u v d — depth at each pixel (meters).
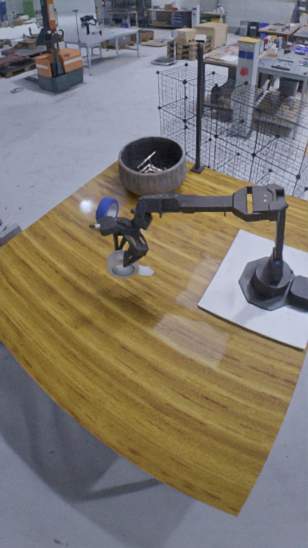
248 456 0.312
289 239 0.968
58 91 4.607
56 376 0.478
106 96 4.535
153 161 1.407
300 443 0.641
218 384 0.500
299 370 0.513
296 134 3.418
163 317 0.692
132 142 1.319
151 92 4.703
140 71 5.821
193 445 0.346
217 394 0.474
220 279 0.808
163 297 0.758
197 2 10.707
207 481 0.258
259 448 0.328
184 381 0.509
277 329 0.630
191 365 0.553
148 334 0.637
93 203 1.145
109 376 0.506
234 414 0.420
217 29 7.571
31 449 0.540
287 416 0.789
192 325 0.670
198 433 0.376
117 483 0.477
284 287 0.706
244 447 0.335
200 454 0.324
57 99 4.418
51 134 3.346
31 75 5.726
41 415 0.725
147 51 7.561
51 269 0.811
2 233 1.509
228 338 0.628
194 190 1.249
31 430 0.634
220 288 0.776
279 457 0.593
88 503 0.355
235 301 0.730
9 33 13.267
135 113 3.948
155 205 0.654
